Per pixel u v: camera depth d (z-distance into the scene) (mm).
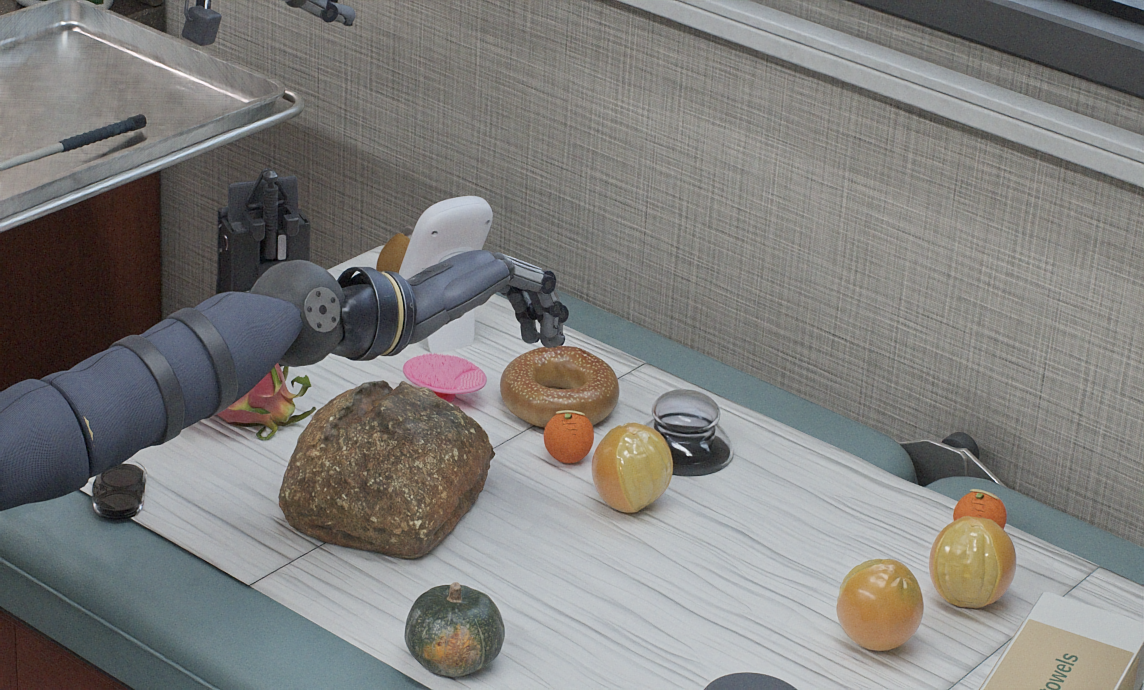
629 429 2090
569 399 2202
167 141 2339
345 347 1907
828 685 1917
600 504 2119
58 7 2599
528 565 2034
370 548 2025
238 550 2027
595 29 2426
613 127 2448
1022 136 2108
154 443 1804
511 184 2557
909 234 2265
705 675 1918
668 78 2387
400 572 2014
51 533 2041
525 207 2554
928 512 2138
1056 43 2102
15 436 1706
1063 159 2142
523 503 2113
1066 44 2096
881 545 2089
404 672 1900
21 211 2232
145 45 2551
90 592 1999
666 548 2067
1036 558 2087
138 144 2310
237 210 2225
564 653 1932
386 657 1915
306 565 2015
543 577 2020
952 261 2245
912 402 2320
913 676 1934
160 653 1959
